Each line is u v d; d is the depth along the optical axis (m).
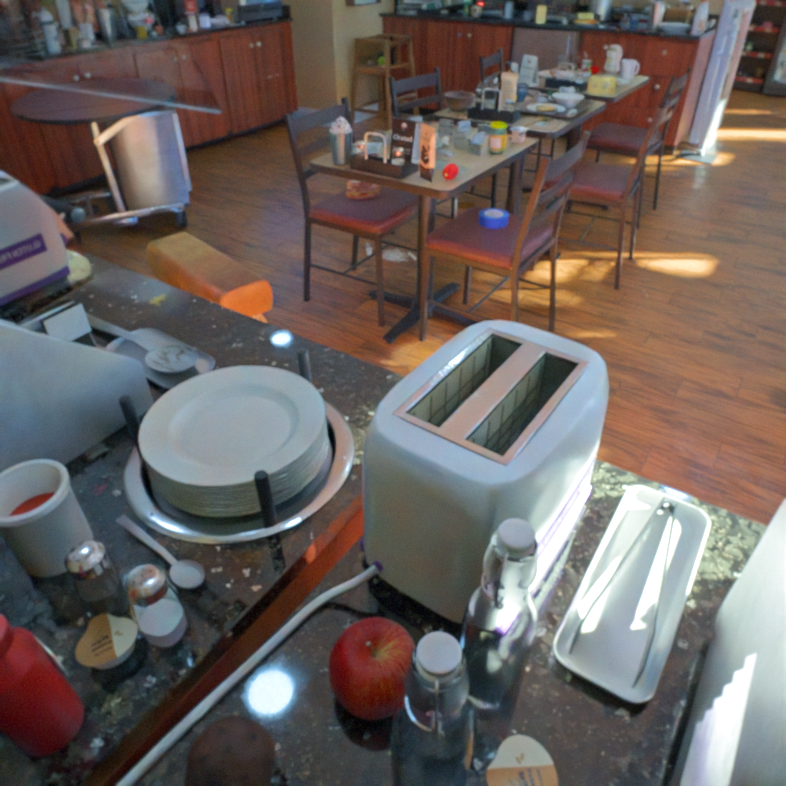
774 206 3.865
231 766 0.400
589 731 0.471
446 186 1.956
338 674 0.456
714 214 3.740
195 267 2.415
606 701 0.490
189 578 0.623
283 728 0.476
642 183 3.393
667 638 0.527
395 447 0.469
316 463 0.735
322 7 4.931
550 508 0.491
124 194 3.376
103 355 0.738
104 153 3.186
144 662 0.551
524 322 2.686
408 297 2.769
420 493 0.465
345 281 3.015
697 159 4.658
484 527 0.447
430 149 1.915
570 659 0.517
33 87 3.620
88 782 0.476
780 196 4.022
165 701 0.530
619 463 1.967
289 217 3.713
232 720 0.433
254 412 0.781
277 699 0.495
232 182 4.269
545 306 2.801
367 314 2.751
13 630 0.441
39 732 0.460
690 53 4.237
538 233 2.289
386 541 0.524
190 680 0.552
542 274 3.065
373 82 5.666
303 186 2.488
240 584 0.619
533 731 0.472
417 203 2.575
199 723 0.478
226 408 0.788
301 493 0.740
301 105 5.586
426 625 0.549
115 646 0.542
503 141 2.201
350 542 0.747
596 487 0.685
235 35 4.747
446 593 0.509
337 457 0.762
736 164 4.598
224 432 0.750
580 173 2.877
